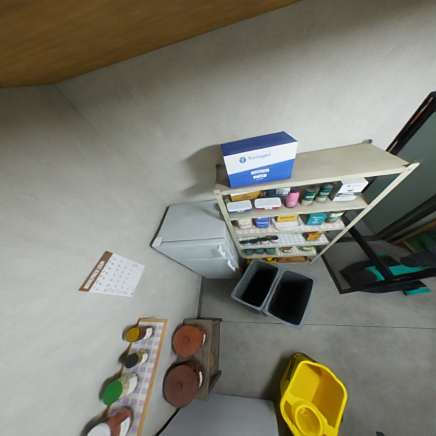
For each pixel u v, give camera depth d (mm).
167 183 1237
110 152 945
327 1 498
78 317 656
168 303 1311
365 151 837
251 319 1800
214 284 2188
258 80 673
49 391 539
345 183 876
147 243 1158
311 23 537
